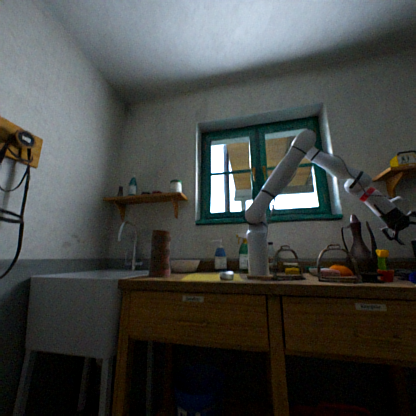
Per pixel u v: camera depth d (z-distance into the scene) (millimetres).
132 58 1487
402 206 1207
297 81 1556
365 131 1354
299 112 1568
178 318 781
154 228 1555
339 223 1265
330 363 1120
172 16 1230
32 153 1054
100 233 1524
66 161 1271
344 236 1243
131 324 818
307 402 1105
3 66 965
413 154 1145
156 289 817
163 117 1780
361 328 643
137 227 1592
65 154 1266
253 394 1171
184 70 1585
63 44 1292
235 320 733
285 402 657
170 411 1034
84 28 1292
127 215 1639
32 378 1018
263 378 1178
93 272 1408
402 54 1415
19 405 899
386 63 1426
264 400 1152
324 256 1245
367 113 1378
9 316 936
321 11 1205
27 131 974
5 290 927
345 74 1477
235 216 1550
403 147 1278
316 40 1367
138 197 1467
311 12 1210
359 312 653
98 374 1405
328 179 1455
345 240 1237
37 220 1080
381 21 1257
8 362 923
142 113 1846
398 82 1378
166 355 1242
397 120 1322
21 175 1015
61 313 925
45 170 1137
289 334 684
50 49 1204
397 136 1300
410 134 1285
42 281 978
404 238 1170
